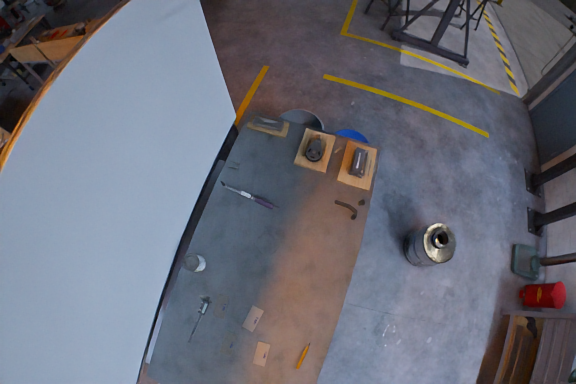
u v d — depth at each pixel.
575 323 0.776
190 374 0.768
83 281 0.462
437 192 1.994
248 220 1.003
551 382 0.724
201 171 1.012
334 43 2.678
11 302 0.245
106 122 0.450
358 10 3.013
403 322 1.618
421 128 2.235
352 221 1.001
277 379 0.774
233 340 0.825
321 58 2.567
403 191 1.999
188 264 0.864
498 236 1.833
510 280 1.675
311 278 0.921
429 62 2.619
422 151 2.141
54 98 0.297
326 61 2.549
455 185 2.018
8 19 5.861
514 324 1.357
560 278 1.430
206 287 0.904
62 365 0.362
